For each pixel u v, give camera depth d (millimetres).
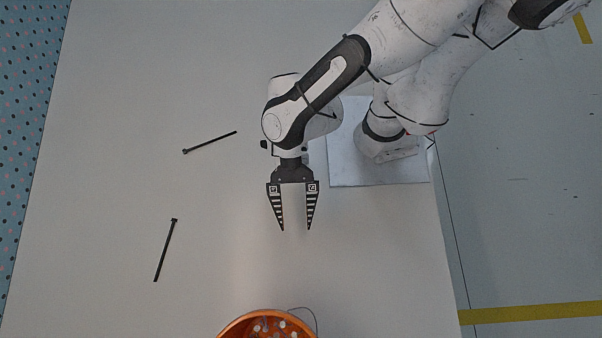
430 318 884
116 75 1118
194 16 1200
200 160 1023
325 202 983
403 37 427
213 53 1149
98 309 885
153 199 982
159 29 1180
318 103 497
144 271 917
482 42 525
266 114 562
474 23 507
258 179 1004
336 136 1041
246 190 993
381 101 795
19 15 979
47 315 880
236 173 1010
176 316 881
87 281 908
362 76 462
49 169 1010
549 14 381
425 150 1039
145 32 1175
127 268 919
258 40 1168
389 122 815
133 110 1076
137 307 888
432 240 950
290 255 934
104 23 1187
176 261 926
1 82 907
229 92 1100
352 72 453
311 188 761
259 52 1152
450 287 910
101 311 884
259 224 961
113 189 991
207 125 1061
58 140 1041
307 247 941
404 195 992
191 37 1170
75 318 878
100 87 1103
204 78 1117
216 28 1183
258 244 943
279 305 892
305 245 943
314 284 909
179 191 991
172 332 869
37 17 1049
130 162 1019
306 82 499
